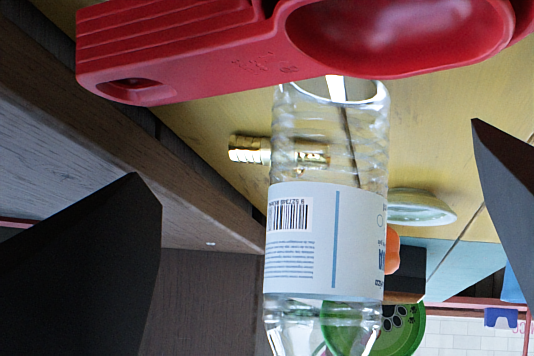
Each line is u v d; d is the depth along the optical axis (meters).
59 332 0.103
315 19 0.179
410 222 0.619
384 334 1.206
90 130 0.320
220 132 0.431
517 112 0.360
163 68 0.196
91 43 0.207
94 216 0.113
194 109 0.390
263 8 0.166
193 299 0.729
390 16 0.182
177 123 0.419
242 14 0.174
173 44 0.187
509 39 0.162
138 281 0.124
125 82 0.226
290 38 0.171
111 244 0.117
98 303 0.113
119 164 0.355
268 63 0.185
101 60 0.204
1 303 0.093
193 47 0.183
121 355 0.118
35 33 0.311
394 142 0.426
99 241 0.114
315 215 0.299
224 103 0.375
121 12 0.200
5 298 0.094
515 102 0.345
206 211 0.504
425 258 0.931
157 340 0.723
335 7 0.180
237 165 0.515
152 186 0.402
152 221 0.132
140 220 0.127
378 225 0.319
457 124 0.384
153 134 0.445
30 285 0.098
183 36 0.185
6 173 0.394
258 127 0.414
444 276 1.382
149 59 0.193
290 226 0.301
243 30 0.173
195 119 0.408
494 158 0.111
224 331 0.733
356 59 0.189
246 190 0.606
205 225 0.540
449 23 0.177
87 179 0.392
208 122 0.412
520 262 0.116
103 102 0.333
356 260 0.306
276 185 0.308
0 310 0.093
